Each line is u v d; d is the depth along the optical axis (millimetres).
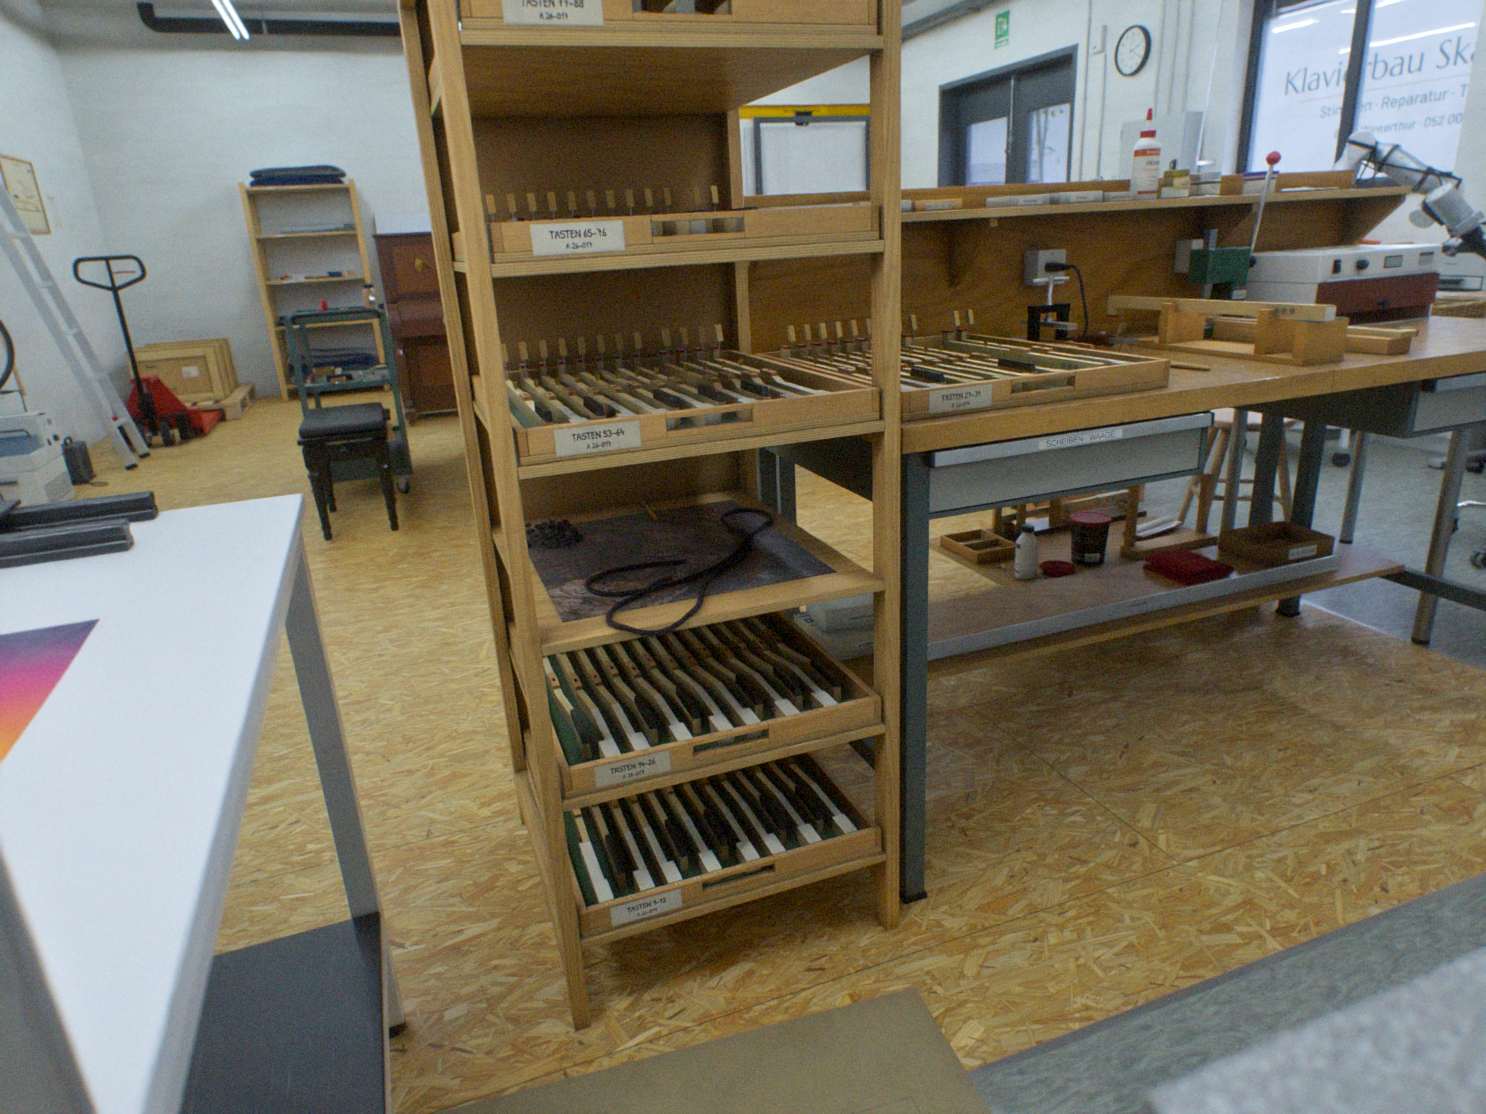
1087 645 2614
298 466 5447
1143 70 6185
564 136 1630
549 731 1268
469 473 1704
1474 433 4250
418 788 2102
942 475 1433
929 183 8730
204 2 7211
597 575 1454
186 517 1129
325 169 7602
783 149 5160
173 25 7217
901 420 1397
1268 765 2007
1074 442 1472
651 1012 1457
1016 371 1571
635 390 1454
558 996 1498
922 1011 1427
